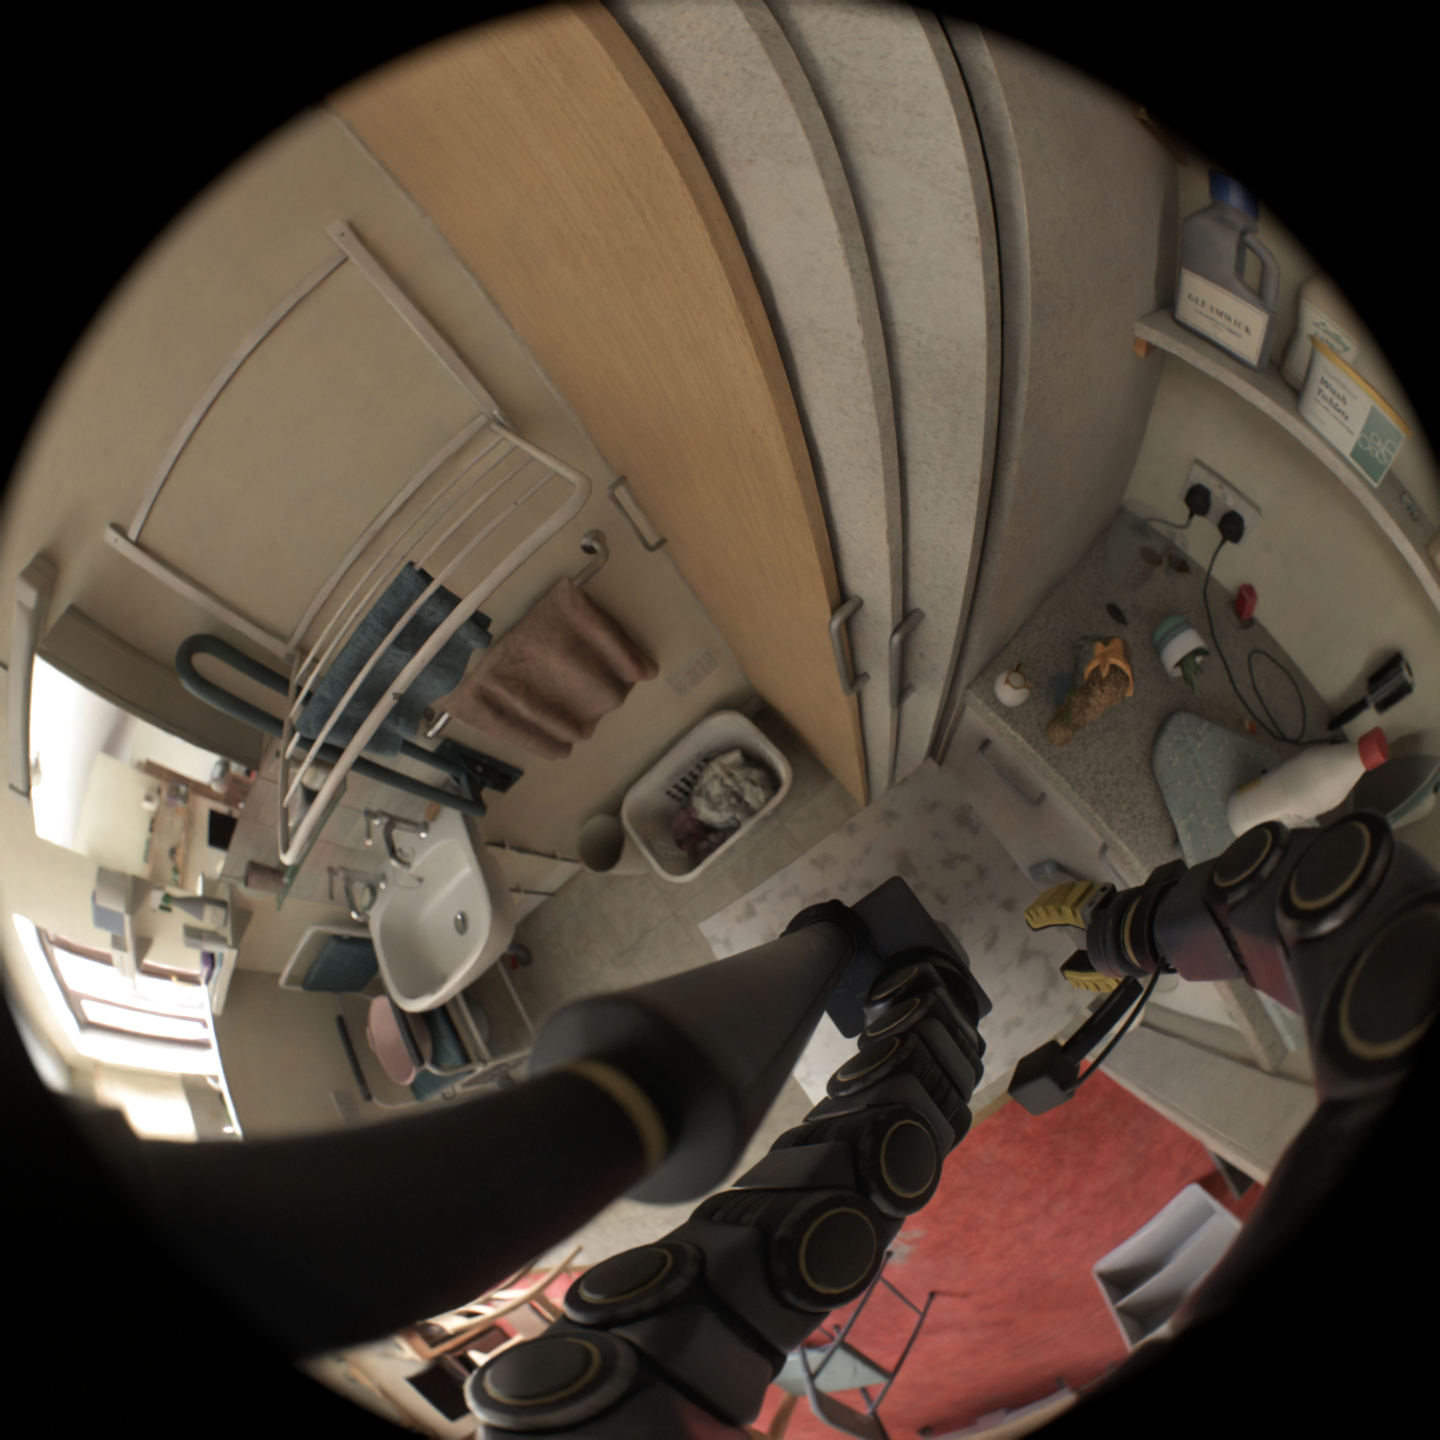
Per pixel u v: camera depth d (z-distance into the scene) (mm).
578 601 770
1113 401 241
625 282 195
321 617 526
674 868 1338
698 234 123
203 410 158
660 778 1438
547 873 1574
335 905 934
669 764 1422
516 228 171
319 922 832
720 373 238
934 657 448
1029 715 506
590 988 1472
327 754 540
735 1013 90
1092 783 445
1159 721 427
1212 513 346
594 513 754
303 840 301
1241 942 62
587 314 266
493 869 872
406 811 928
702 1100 63
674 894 1507
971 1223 694
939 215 77
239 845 592
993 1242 612
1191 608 441
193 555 278
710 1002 89
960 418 187
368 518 486
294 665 485
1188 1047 377
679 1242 82
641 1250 78
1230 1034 297
